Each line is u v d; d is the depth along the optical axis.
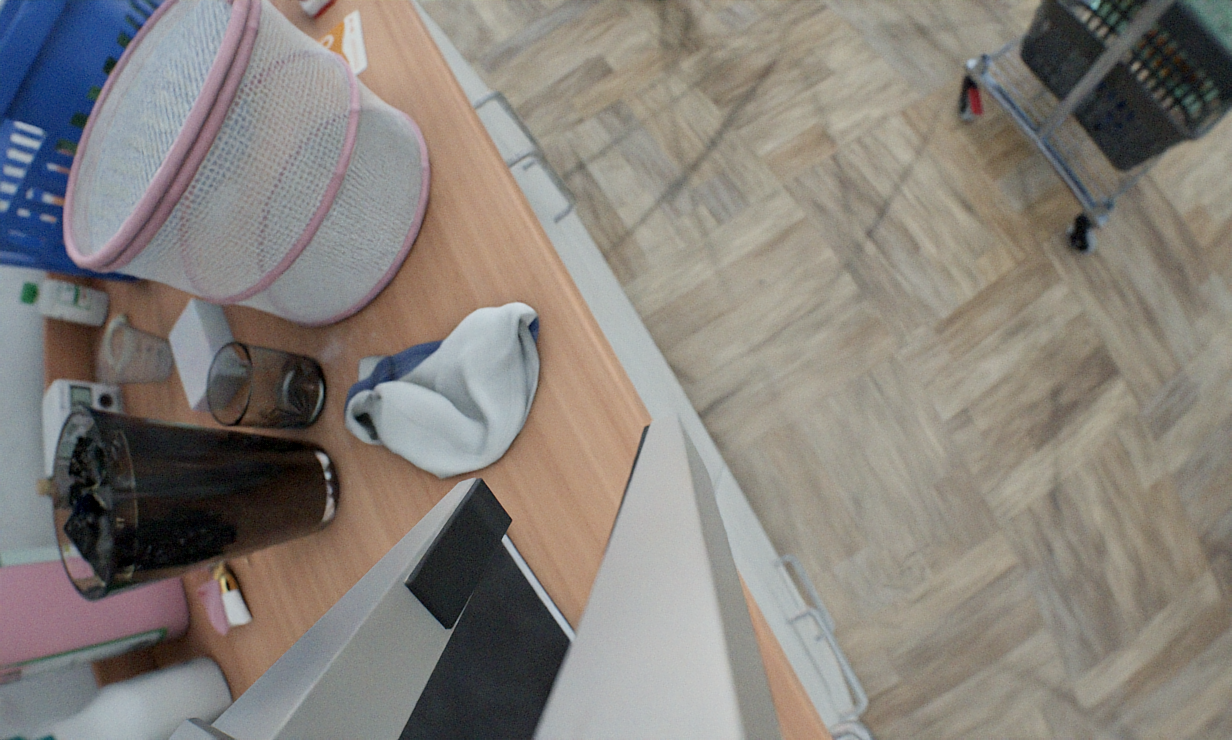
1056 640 0.724
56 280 0.407
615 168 1.208
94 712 0.200
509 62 1.373
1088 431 0.786
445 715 0.228
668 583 0.050
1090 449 0.778
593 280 0.614
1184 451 0.691
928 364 0.926
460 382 0.263
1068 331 0.833
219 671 0.290
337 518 0.280
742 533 0.539
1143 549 0.691
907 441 0.914
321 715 0.057
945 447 0.887
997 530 0.820
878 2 1.077
